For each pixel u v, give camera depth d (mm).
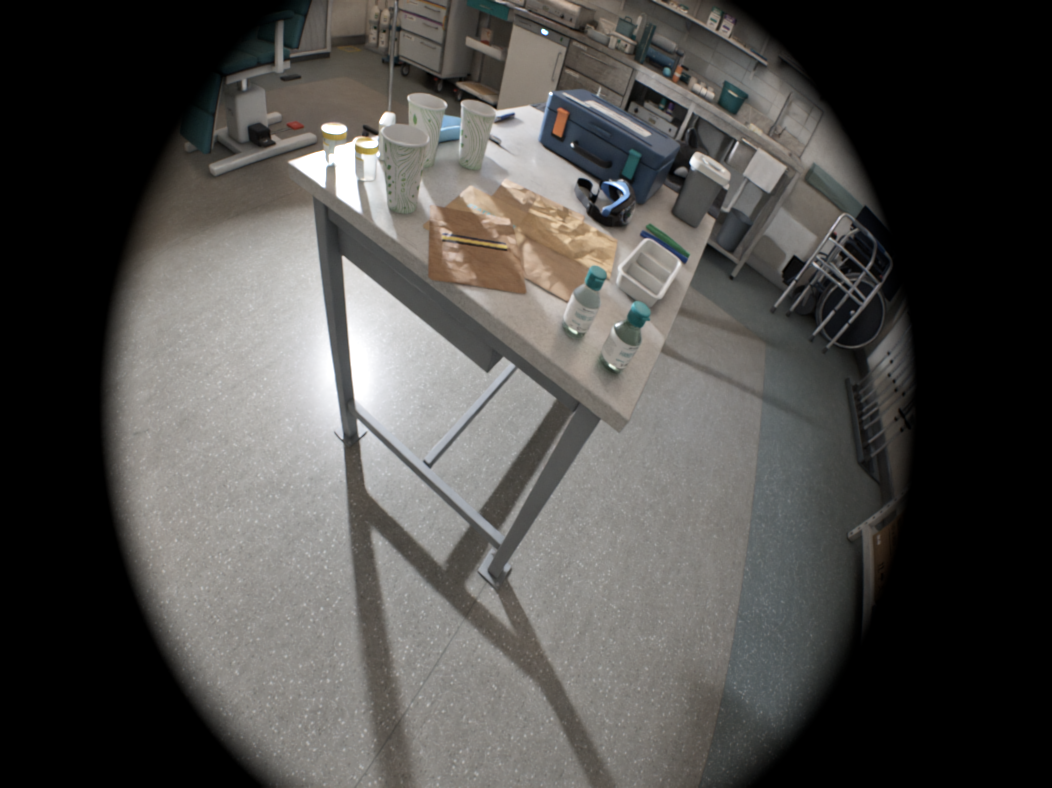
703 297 2547
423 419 1364
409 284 703
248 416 1179
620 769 900
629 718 982
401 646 947
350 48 3983
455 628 1009
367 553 1056
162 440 1041
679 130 2569
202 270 1470
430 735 850
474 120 717
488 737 879
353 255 760
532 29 2749
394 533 1110
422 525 1147
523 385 1597
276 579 946
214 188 1815
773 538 1494
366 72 3510
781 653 1199
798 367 2419
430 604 1027
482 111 764
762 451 1794
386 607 991
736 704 1064
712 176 879
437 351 1572
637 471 1500
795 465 1810
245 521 1001
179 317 1307
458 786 801
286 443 1168
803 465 1831
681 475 1553
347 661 891
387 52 4048
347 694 850
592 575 1203
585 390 508
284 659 849
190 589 857
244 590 905
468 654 981
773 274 3133
